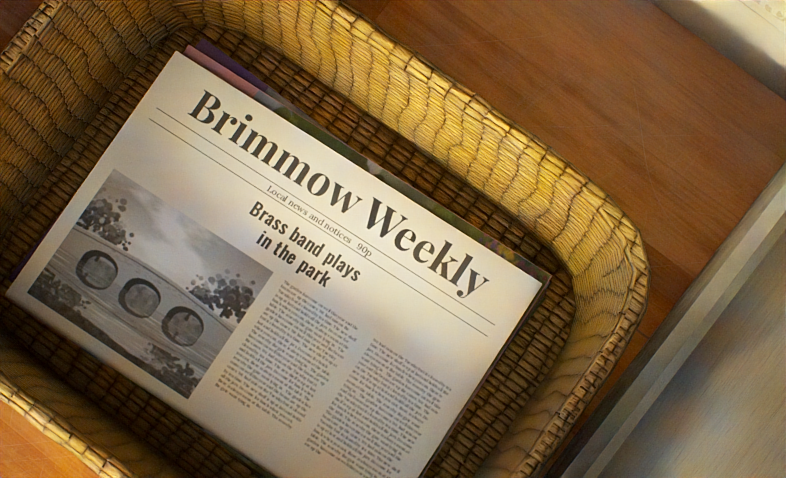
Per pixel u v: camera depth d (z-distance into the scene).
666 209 0.964
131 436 0.923
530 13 0.986
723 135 0.971
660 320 0.952
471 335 0.917
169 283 0.924
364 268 0.924
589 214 0.848
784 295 0.659
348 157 0.944
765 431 0.476
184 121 0.941
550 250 0.956
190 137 0.939
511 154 0.858
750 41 0.932
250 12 0.938
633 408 0.835
